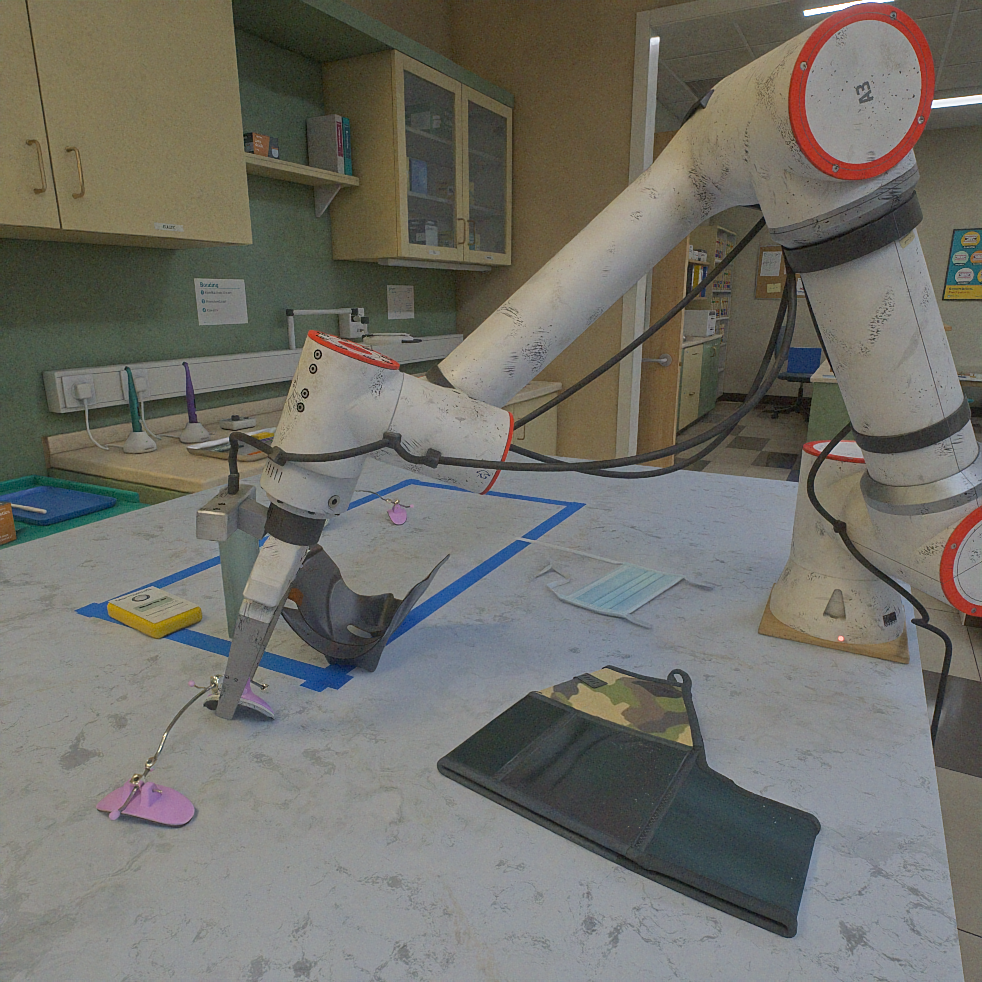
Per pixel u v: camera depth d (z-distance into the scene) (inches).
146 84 65.91
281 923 17.92
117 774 23.57
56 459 74.56
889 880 19.15
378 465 66.75
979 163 283.86
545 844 20.47
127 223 65.97
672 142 26.60
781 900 17.86
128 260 80.35
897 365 23.31
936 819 21.37
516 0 123.88
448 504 54.08
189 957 17.01
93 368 76.07
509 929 17.72
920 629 111.29
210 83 71.93
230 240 76.56
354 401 21.95
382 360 22.62
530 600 36.92
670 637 32.85
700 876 18.57
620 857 19.70
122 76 63.81
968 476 24.42
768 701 27.63
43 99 58.22
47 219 59.67
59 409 73.48
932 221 295.73
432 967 16.73
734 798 21.49
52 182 59.65
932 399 23.63
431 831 20.99
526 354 26.65
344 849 20.32
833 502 30.51
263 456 72.34
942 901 18.48
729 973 16.55
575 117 123.66
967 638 108.33
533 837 20.74
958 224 291.74
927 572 25.63
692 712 25.83
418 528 48.50
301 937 17.53
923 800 22.18
